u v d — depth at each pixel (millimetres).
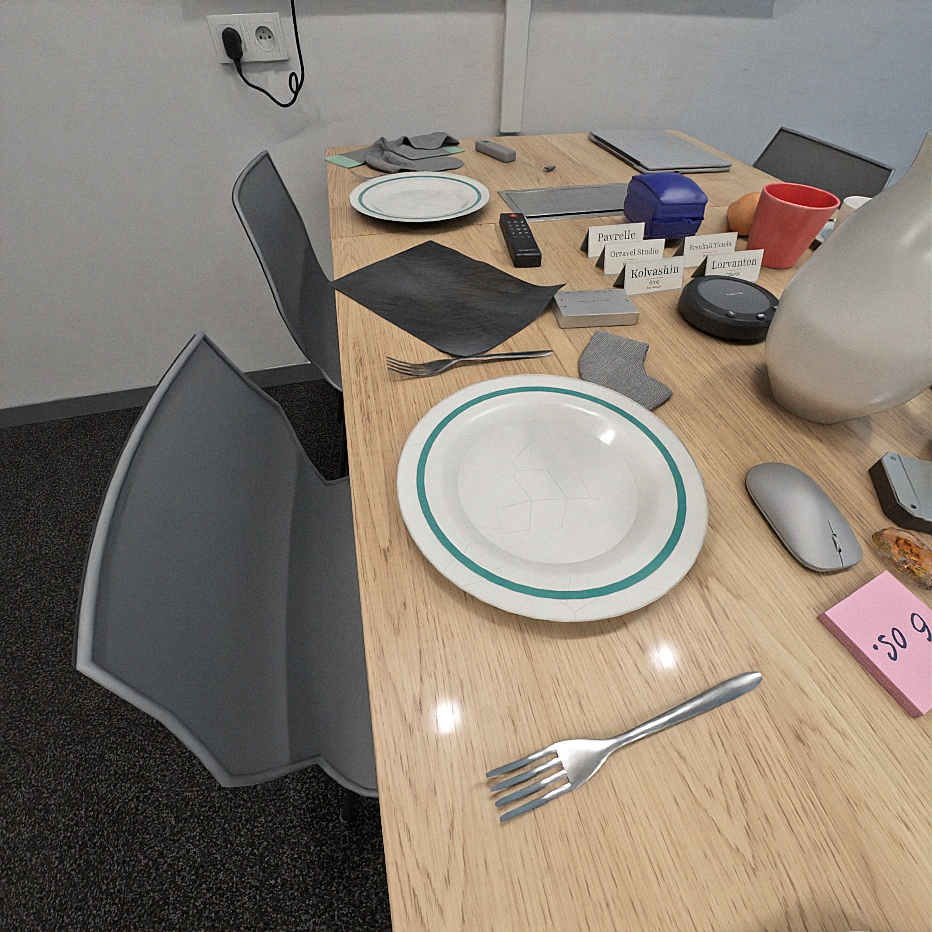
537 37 1044
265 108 1027
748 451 420
